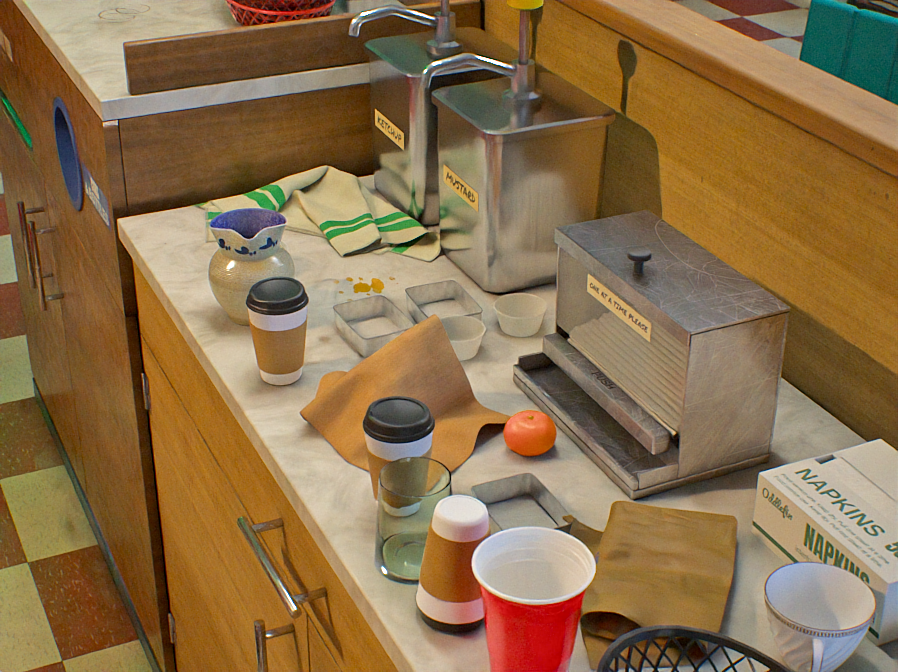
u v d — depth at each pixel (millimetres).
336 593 1404
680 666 1189
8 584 2708
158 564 2277
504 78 1825
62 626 2604
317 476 1428
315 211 1954
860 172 1418
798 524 1279
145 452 2177
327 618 1453
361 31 2025
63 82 2134
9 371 3401
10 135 2789
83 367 2527
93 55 2075
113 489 2493
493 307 1744
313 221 1949
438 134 1799
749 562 1310
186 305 1746
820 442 1485
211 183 2029
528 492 1402
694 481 1417
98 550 2800
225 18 2238
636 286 1405
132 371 2108
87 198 2146
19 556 2783
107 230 2049
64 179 2279
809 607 1212
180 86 1948
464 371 1528
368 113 2086
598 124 1709
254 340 1558
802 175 1502
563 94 1773
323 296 1768
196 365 1768
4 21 2585
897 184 1373
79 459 2821
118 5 2298
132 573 2488
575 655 1200
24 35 2382
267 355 1555
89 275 2270
